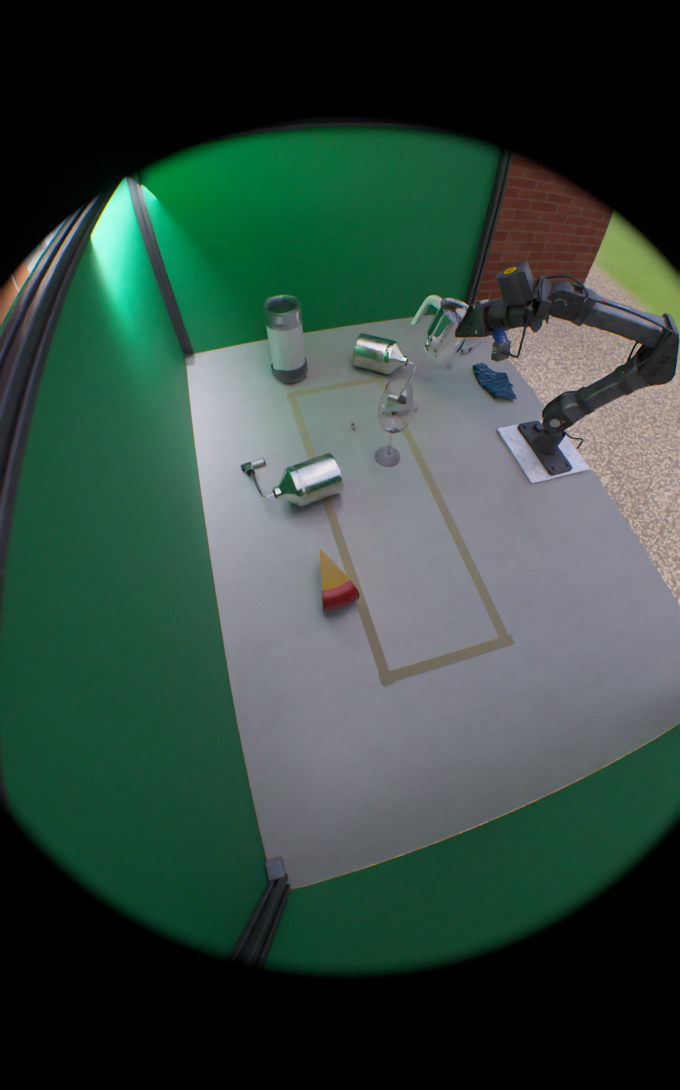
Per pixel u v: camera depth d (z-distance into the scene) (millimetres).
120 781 276
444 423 1066
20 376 224
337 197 907
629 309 647
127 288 635
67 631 269
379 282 1165
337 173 850
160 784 340
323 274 1095
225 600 813
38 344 258
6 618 207
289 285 1096
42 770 196
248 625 789
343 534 893
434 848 585
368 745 688
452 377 1160
